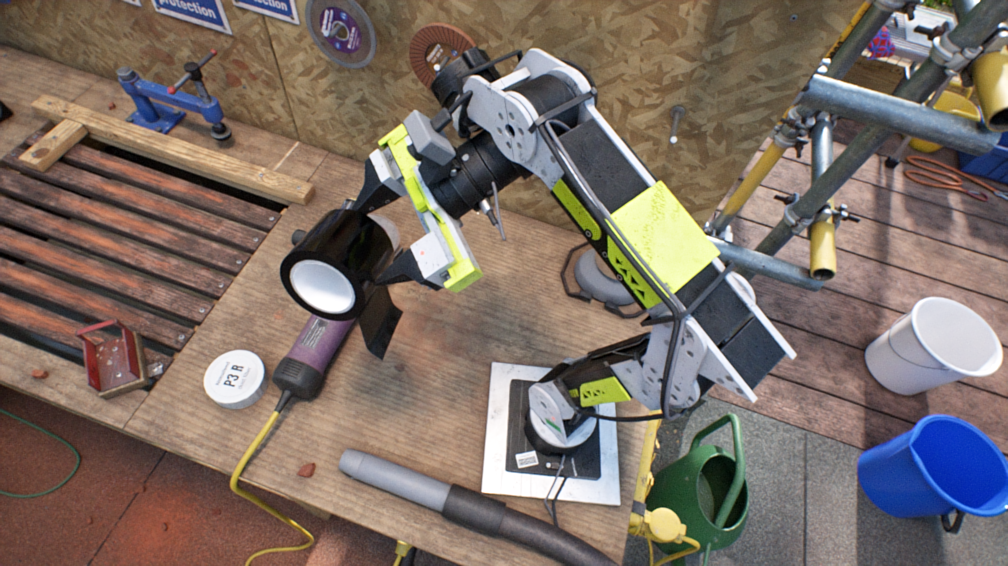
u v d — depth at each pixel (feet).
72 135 3.267
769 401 5.731
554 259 3.207
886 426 5.709
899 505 4.992
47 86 3.556
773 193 7.442
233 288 2.890
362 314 1.728
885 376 5.876
